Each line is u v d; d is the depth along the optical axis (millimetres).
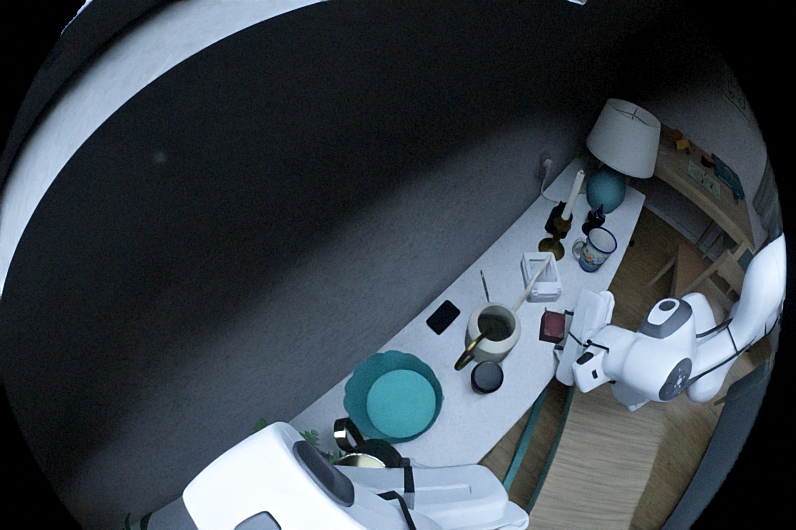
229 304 310
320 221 337
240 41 81
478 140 452
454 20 155
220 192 183
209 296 282
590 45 461
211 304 290
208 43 71
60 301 92
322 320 463
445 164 432
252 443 77
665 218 1378
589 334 402
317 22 98
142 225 133
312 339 476
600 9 219
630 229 673
